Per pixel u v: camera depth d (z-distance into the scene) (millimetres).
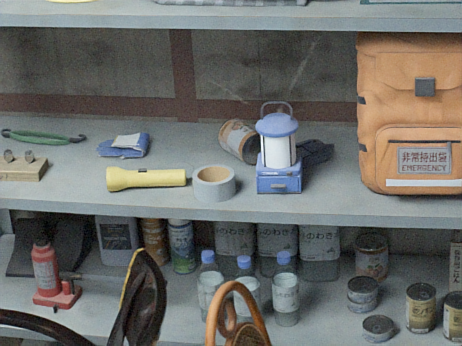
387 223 2342
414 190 2342
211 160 2616
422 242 2892
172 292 2751
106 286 2783
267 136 2395
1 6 2332
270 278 2800
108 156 2653
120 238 2839
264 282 2783
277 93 2788
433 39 2275
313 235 2714
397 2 2239
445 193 2343
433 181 2325
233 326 2011
